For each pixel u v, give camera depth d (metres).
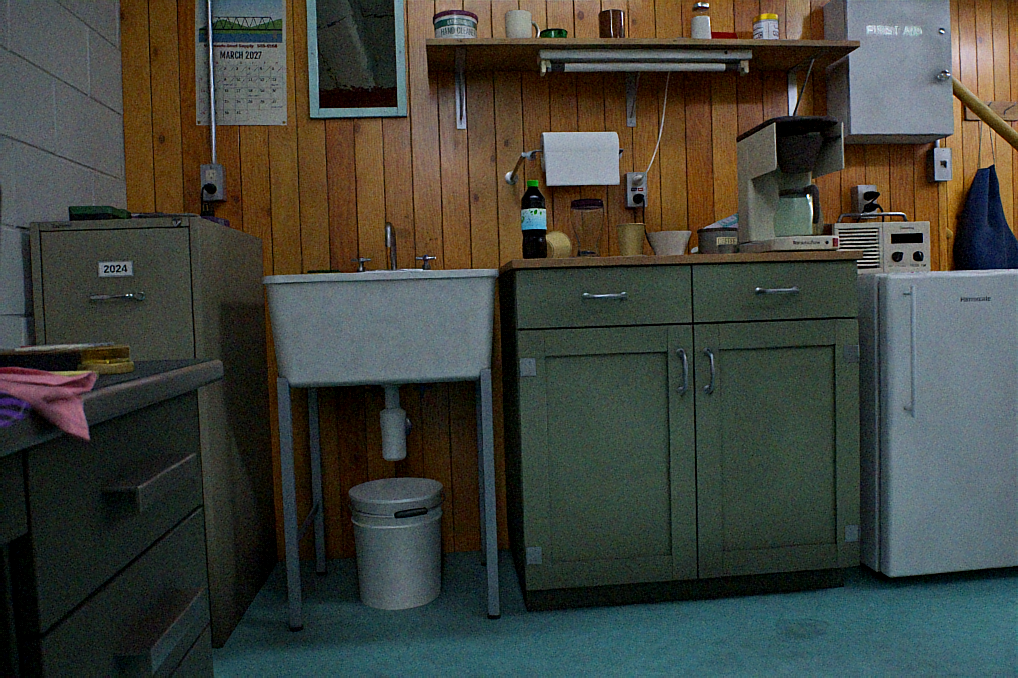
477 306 1.888
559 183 2.318
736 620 1.876
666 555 1.940
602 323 1.896
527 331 1.881
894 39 2.382
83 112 2.066
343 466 2.432
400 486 2.242
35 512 0.565
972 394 1.994
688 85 2.481
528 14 2.220
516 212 2.448
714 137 2.496
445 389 2.451
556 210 2.460
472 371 1.907
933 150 2.523
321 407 2.419
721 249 1.964
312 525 2.430
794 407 1.957
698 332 1.919
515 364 1.948
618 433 1.919
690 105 2.484
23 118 1.757
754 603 1.975
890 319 1.966
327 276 1.840
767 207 2.129
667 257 1.892
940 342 1.980
